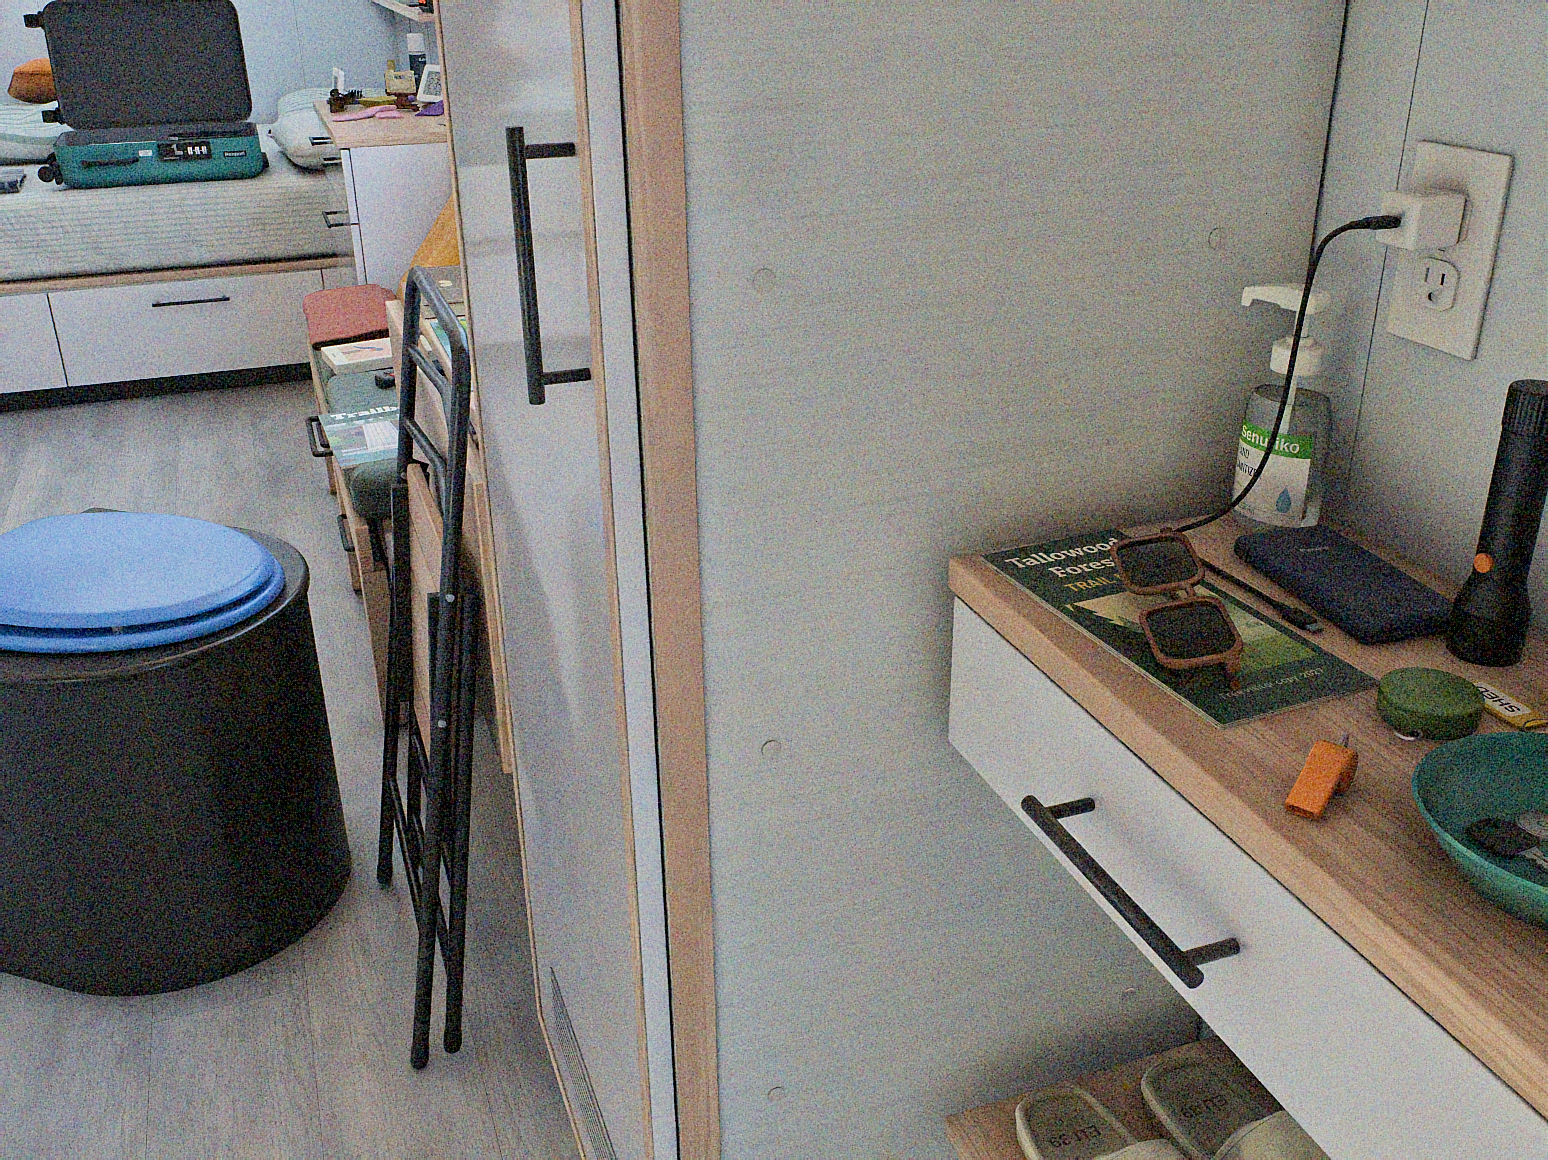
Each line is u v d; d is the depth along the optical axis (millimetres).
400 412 1756
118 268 3895
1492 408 821
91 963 1783
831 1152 1112
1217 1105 1092
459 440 1398
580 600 985
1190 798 690
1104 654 785
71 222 3801
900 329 854
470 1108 1628
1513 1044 517
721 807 946
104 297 3881
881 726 966
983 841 1040
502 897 1980
